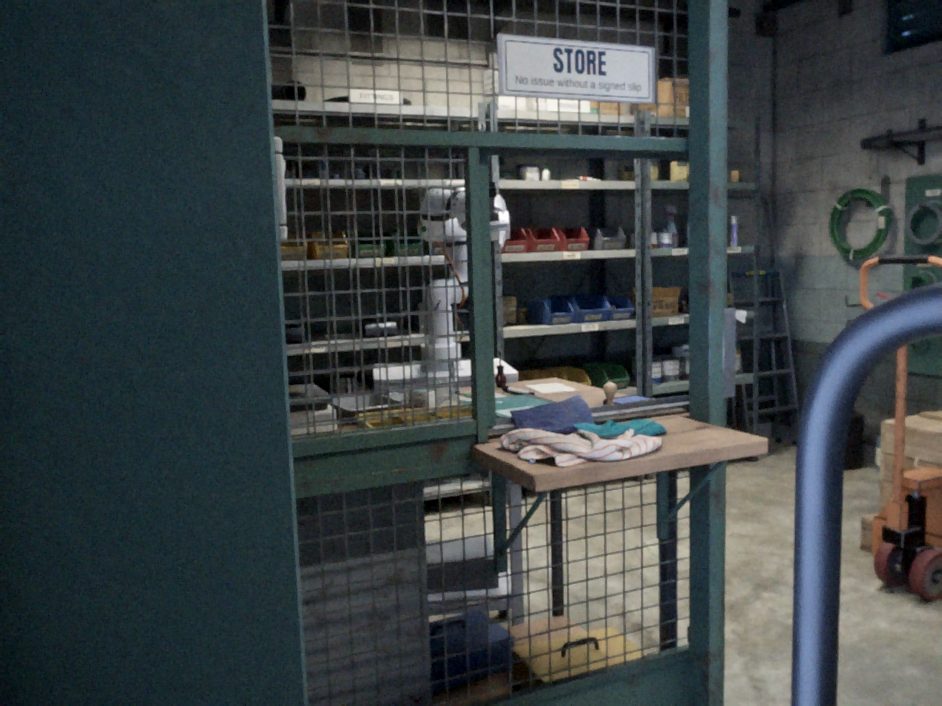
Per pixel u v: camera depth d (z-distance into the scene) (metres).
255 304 0.548
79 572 0.520
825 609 0.544
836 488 0.536
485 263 1.749
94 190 0.502
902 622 2.859
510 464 1.574
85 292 0.506
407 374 2.607
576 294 4.775
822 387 0.523
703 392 1.896
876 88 4.714
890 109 4.645
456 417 1.925
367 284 4.403
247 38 0.530
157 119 0.513
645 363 4.652
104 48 0.497
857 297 4.949
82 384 0.510
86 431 0.514
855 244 4.931
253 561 0.564
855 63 4.827
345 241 3.907
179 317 0.530
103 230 0.507
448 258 2.709
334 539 1.755
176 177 0.521
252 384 0.553
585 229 4.636
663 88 4.614
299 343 3.901
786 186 5.376
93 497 0.519
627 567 3.443
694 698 2.013
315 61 4.179
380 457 1.669
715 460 1.656
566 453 1.611
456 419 1.758
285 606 0.577
